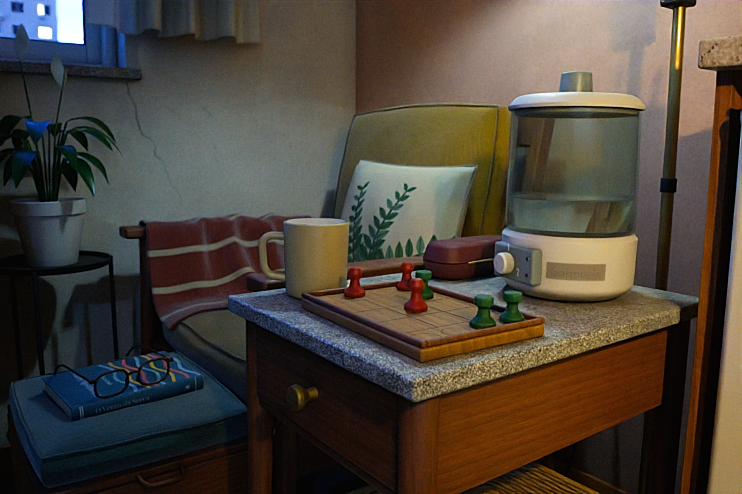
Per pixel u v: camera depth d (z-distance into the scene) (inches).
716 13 42.46
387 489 22.75
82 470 31.66
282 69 70.53
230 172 68.29
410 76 68.44
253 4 63.66
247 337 30.53
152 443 33.62
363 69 75.11
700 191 44.43
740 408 25.37
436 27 64.58
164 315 53.66
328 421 25.40
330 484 57.31
